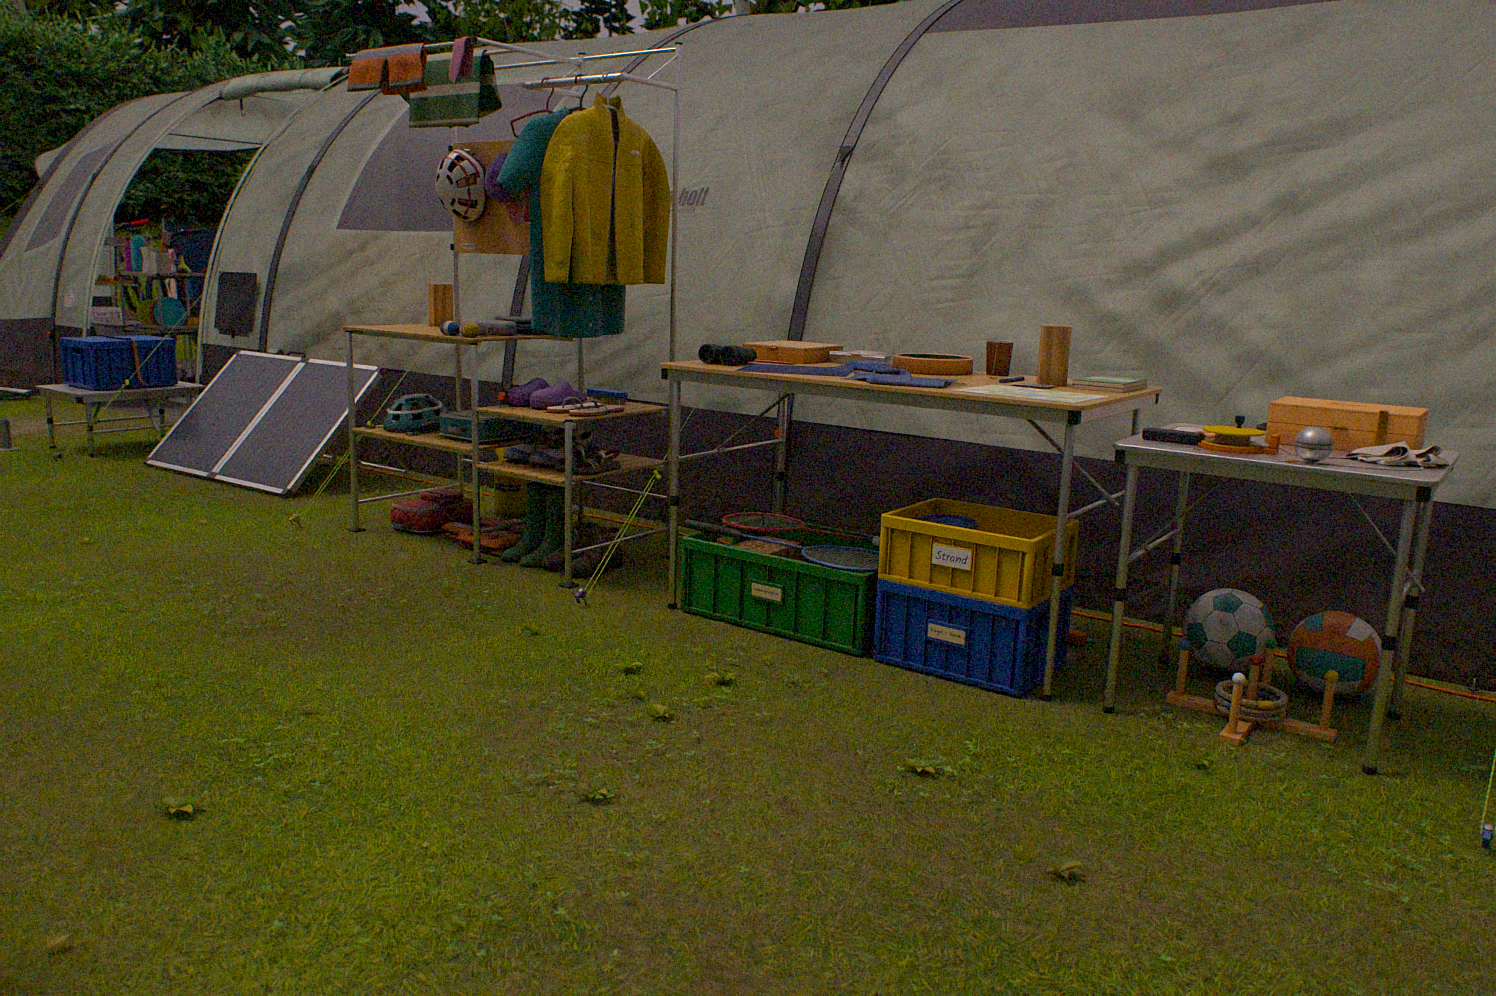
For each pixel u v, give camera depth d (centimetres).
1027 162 365.8
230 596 321.5
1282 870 193.0
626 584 349.7
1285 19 354.5
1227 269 320.8
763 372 296.1
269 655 278.3
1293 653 272.3
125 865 182.2
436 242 513.3
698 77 479.7
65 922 166.5
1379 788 225.8
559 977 157.7
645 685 267.1
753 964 162.1
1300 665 270.2
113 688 254.4
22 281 780.4
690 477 424.1
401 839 193.3
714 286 420.9
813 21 500.7
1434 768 235.4
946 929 172.3
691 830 199.7
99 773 213.4
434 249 512.9
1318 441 226.9
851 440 382.5
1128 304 334.4
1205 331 320.6
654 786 215.9
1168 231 333.1
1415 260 293.7
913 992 157.0
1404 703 272.3
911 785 220.0
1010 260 357.7
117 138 780.3
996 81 390.6
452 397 498.2
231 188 1717.5
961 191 373.5
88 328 684.4
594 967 160.2
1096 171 352.2
